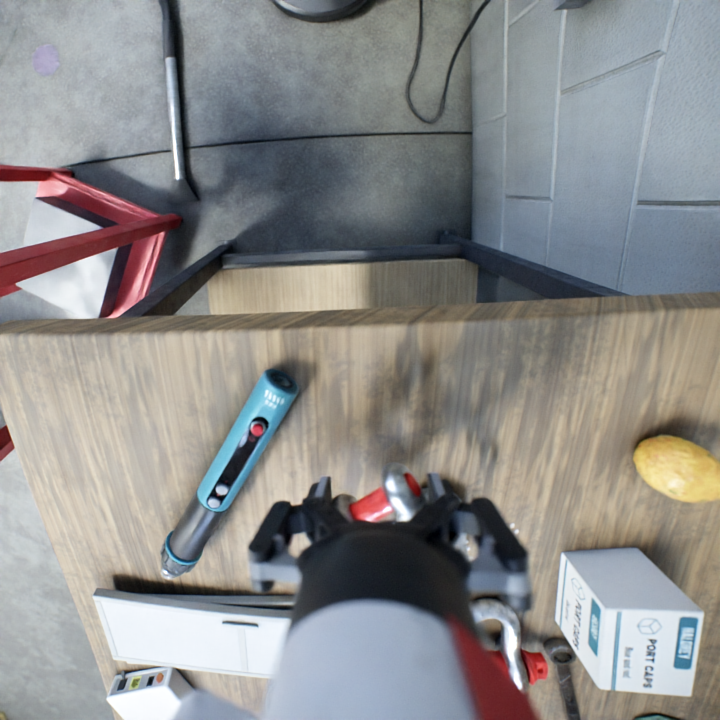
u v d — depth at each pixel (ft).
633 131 1.602
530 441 0.971
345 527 0.595
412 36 3.217
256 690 1.399
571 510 1.023
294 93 3.458
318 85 3.419
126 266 3.538
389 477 0.787
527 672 1.096
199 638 1.216
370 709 0.247
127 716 1.402
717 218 1.288
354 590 0.370
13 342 1.032
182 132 3.640
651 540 1.028
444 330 0.909
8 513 5.360
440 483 0.759
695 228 1.360
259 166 3.669
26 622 6.136
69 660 6.334
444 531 0.616
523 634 1.180
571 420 0.944
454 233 3.646
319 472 1.049
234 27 3.333
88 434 1.091
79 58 3.510
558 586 1.103
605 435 0.948
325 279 3.238
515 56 2.494
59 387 1.056
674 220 1.437
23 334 1.027
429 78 3.304
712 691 1.165
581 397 0.924
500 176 2.929
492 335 0.902
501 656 1.129
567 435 0.957
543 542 1.064
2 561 5.719
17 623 6.171
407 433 0.993
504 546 0.511
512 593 0.482
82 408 1.067
